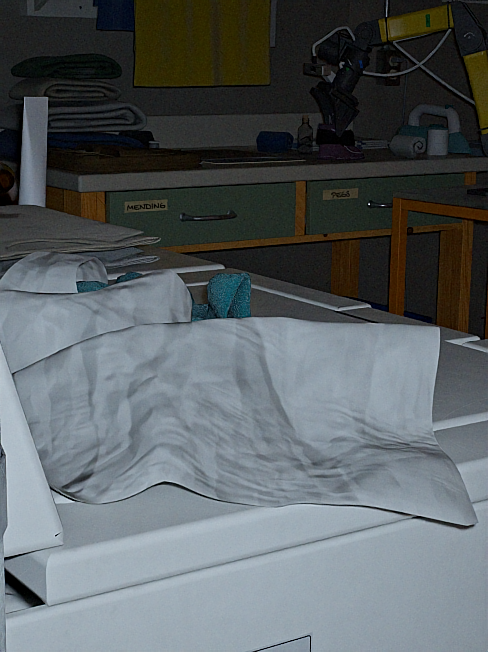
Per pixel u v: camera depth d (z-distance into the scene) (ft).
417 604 2.555
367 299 13.166
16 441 2.009
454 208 9.837
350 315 4.012
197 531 2.223
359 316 3.999
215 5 9.909
